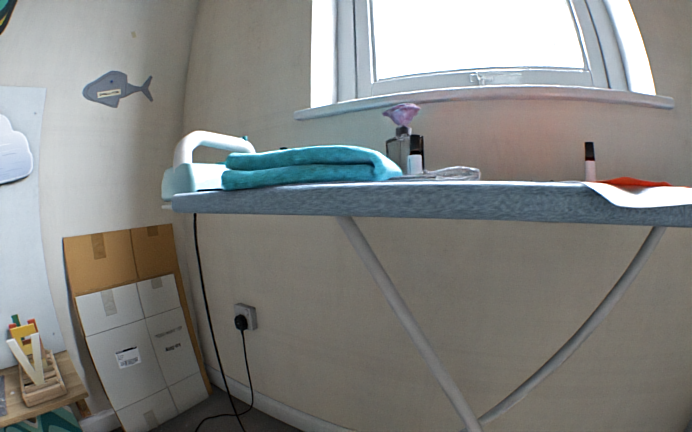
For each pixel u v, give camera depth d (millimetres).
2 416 211
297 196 284
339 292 789
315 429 886
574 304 509
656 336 391
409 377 715
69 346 632
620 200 131
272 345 942
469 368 636
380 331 743
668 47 299
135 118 876
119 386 722
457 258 634
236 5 891
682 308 351
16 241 476
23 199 497
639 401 398
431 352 393
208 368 1171
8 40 323
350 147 314
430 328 678
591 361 484
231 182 317
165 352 934
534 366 557
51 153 592
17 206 478
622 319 446
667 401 343
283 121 822
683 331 344
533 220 195
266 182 316
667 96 336
